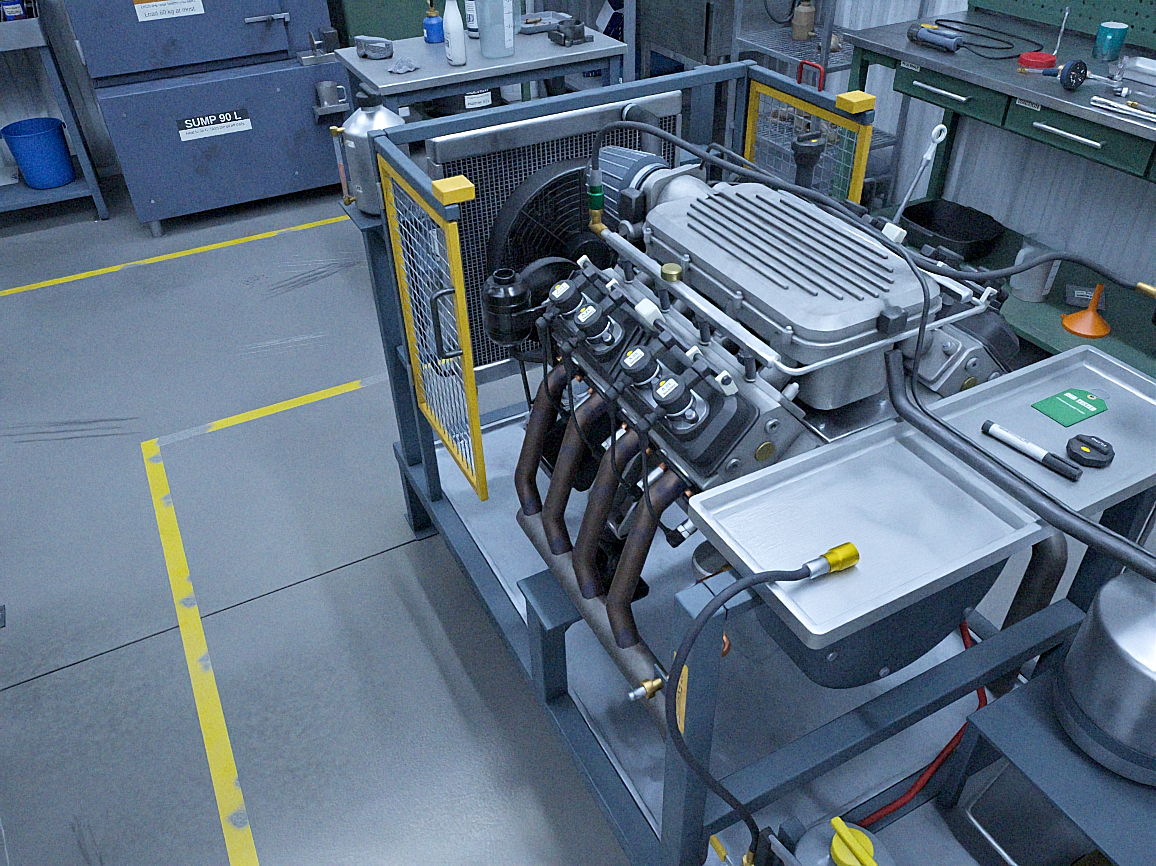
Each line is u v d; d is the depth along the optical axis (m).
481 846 1.767
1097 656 1.265
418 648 2.163
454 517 2.134
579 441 1.447
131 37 3.712
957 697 1.464
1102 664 1.257
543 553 1.536
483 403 2.972
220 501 2.614
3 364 3.251
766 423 1.211
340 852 1.765
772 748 1.642
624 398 1.320
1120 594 1.288
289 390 3.065
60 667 2.148
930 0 3.555
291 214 4.254
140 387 3.106
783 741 1.653
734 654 1.814
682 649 0.951
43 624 2.257
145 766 1.929
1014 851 1.460
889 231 1.469
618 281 1.500
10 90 4.336
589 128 1.920
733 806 1.123
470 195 1.390
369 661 2.136
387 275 1.978
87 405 3.027
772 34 3.876
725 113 4.636
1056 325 2.921
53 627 2.248
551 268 1.636
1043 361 1.316
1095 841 1.235
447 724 1.991
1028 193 3.415
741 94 1.982
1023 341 3.182
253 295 3.619
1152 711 1.213
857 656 1.325
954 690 1.441
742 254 1.322
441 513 2.147
